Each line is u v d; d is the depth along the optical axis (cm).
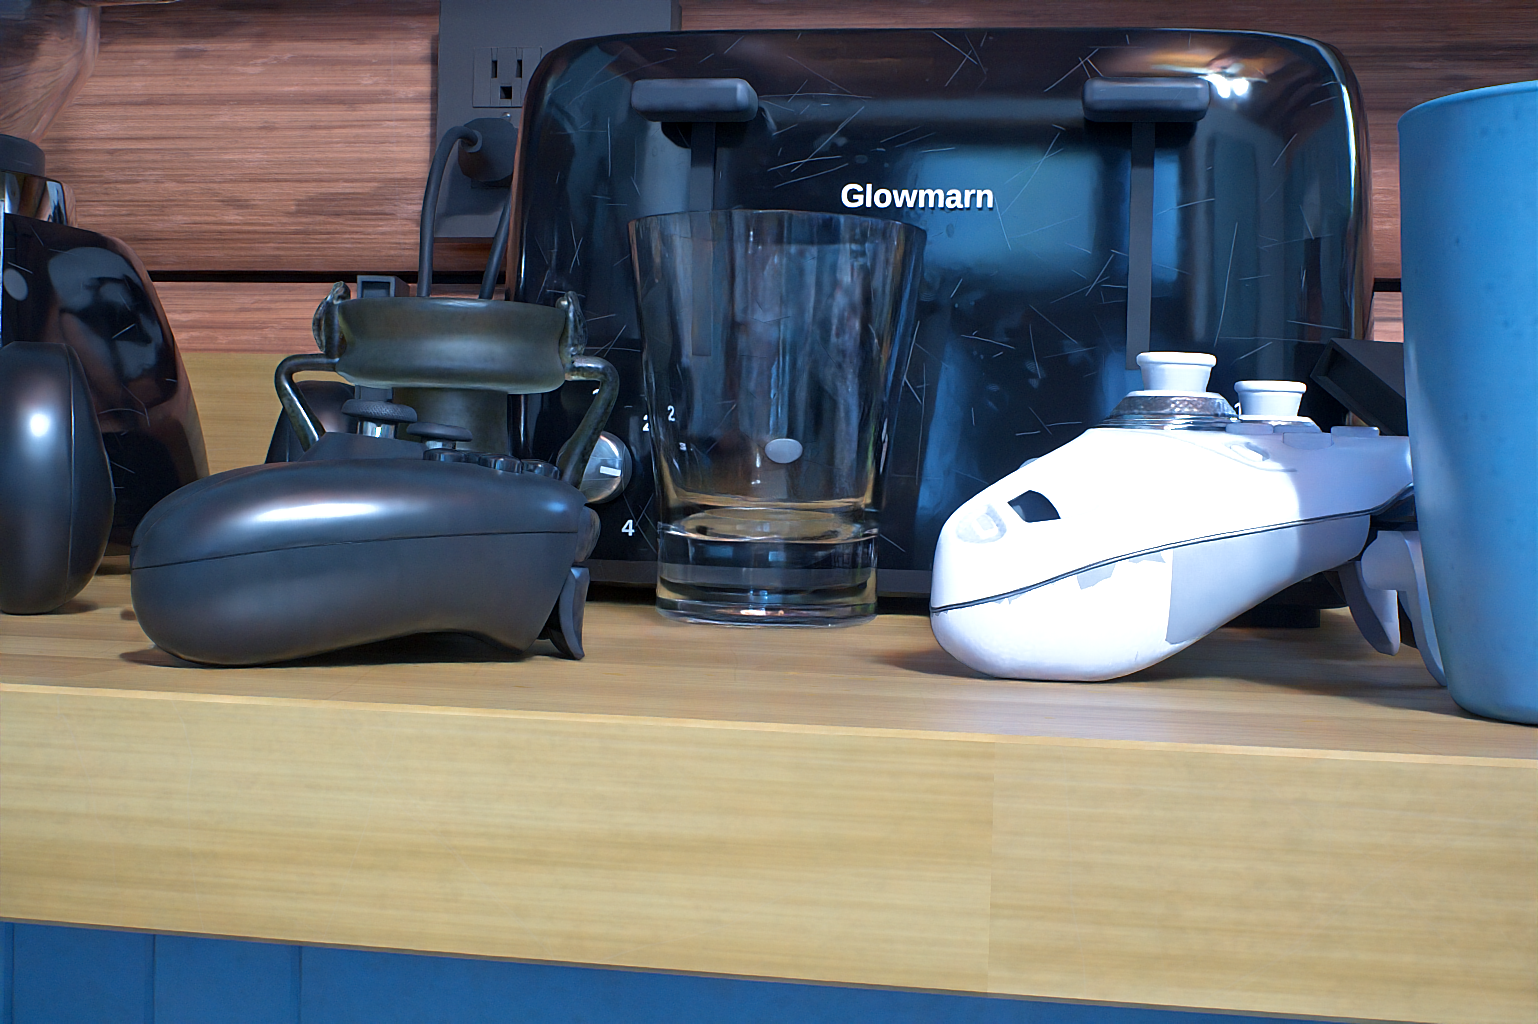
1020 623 43.6
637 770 35.5
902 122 66.2
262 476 42.0
